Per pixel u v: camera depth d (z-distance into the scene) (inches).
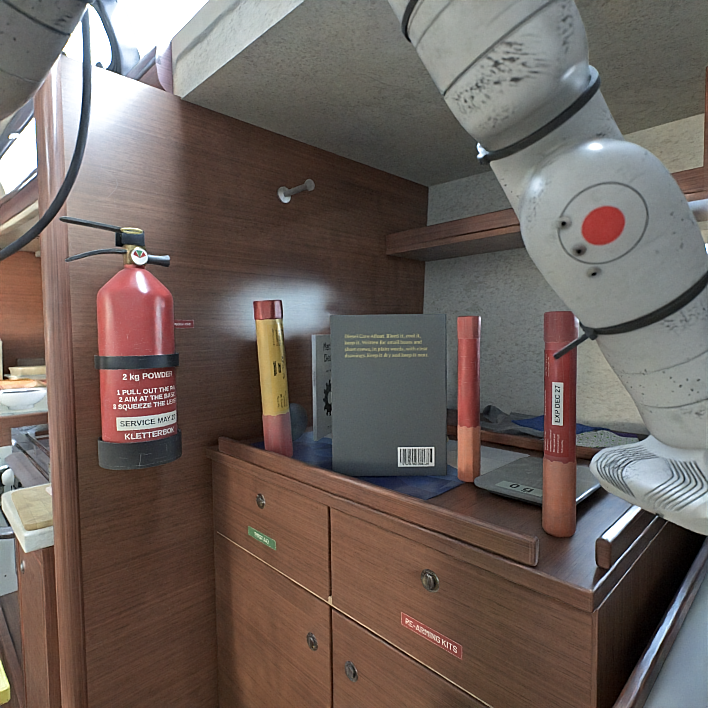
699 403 9.81
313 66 28.58
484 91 8.50
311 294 41.55
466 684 18.90
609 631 16.00
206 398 34.70
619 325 9.43
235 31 27.31
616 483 11.42
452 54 8.47
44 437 57.77
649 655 15.57
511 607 17.29
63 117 27.74
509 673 17.47
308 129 37.76
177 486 33.31
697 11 23.52
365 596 23.04
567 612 15.78
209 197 34.43
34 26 8.90
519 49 7.96
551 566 16.35
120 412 26.76
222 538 33.90
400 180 49.77
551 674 16.29
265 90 31.51
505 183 11.08
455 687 19.41
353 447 26.54
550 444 18.62
